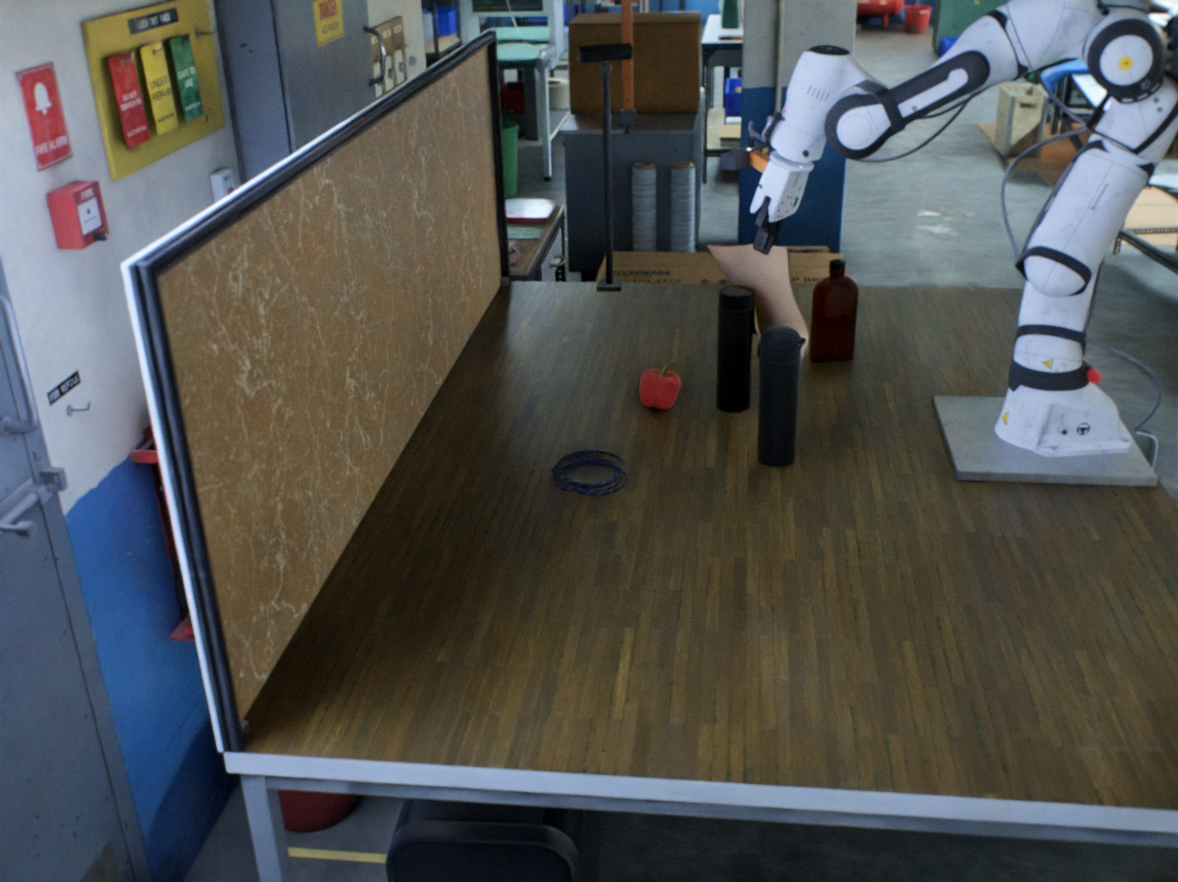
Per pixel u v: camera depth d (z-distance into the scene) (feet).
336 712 4.991
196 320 4.434
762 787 4.541
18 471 6.068
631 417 7.563
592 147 17.880
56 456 6.403
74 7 6.446
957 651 5.269
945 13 39.187
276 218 5.164
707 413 7.590
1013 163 6.570
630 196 18.128
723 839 8.289
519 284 10.005
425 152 7.531
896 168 25.807
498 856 6.072
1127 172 6.165
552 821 6.147
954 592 5.689
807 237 19.294
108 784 7.042
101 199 6.492
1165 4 30.092
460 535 6.284
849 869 8.016
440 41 41.165
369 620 5.595
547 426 7.473
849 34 17.913
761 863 8.083
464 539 6.246
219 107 8.159
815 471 6.840
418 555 6.112
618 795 4.640
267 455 5.142
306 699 5.074
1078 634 5.361
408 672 5.227
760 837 8.297
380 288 6.678
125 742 7.225
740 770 4.615
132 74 6.867
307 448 5.618
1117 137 6.125
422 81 7.171
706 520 6.364
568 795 4.712
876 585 5.759
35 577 6.243
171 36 7.452
